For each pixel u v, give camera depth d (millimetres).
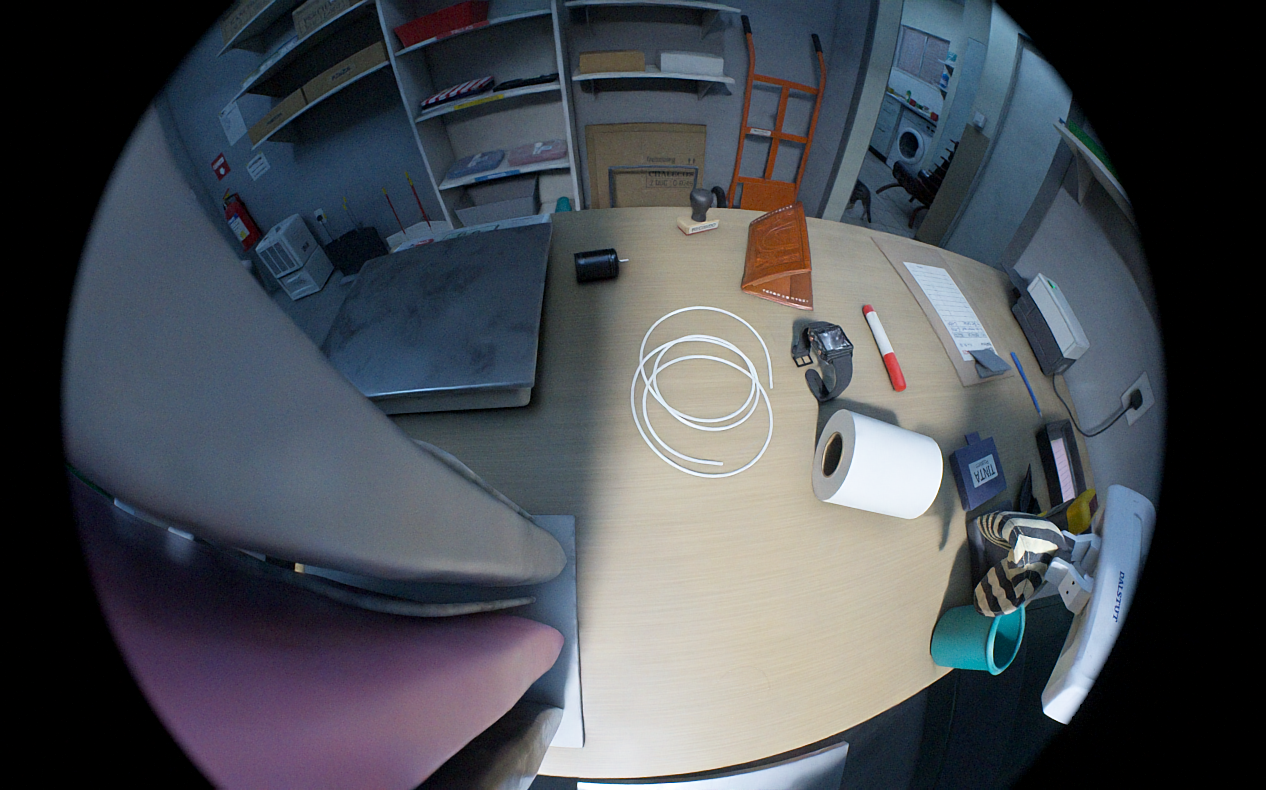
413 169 1424
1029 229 343
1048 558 79
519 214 1540
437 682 72
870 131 966
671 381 351
